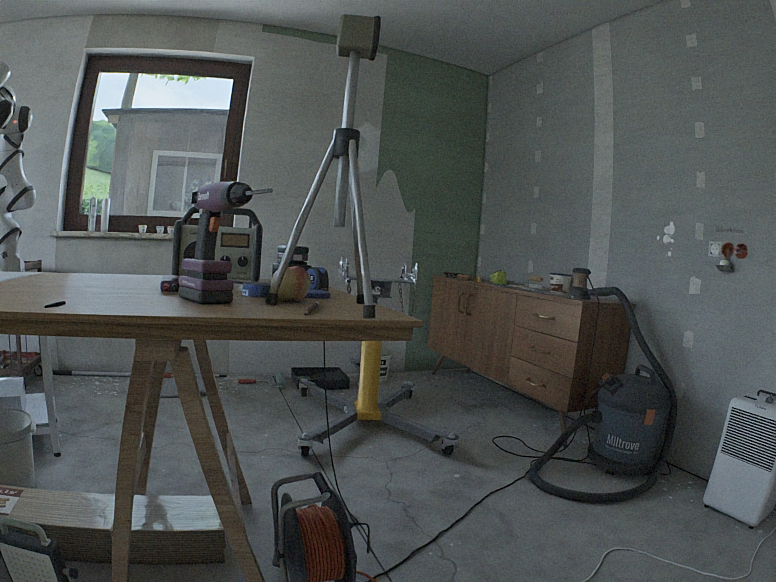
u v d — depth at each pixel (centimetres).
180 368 77.7
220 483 83.1
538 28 244.2
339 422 202.9
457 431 228.0
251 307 81.8
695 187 177.3
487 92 336.8
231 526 85.0
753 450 125.4
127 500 75.8
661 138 193.3
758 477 121.1
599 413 183.7
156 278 126.5
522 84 296.1
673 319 191.1
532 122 288.5
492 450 205.5
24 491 96.0
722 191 163.5
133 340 260.4
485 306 270.3
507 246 317.1
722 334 165.2
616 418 174.5
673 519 136.9
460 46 288.4
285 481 99.7
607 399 178.6
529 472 176.9
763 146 140.4
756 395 139.8
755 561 100.1
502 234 322.6
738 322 157.6
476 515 147.4
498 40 270.9
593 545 126.3
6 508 84.9
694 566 106.4
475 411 261.2
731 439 135.3
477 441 215.8
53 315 57.0
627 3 190.2
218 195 76.1
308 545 91.0
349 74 83.6
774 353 139.9
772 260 141.6
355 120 299.0
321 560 90.9
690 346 181.2
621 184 220.7
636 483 168.9
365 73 296.3
